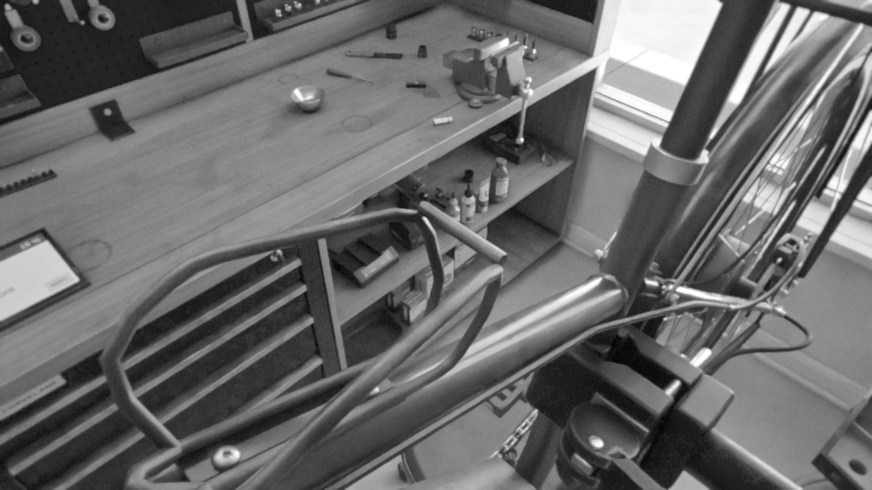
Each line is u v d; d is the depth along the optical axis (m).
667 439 0.424
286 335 1.345
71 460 1.106
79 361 0.972
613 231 2.207
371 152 1.352
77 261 1.088
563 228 2.271
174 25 1.405
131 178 1.273
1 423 0.953
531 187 1.926
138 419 0.182
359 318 1.992
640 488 0.374
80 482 1.150
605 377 0.426
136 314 0.183
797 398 1.882
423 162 1.372
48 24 1.225
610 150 2.032
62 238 1.133
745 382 1.923
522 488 0.501
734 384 1.917
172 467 1.291
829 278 1.702
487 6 1.900
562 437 0.423
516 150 2.018
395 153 1.349
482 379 0.292
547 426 0.511
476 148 2.089
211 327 1.190
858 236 1.605
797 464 1.723
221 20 1.478
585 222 2.289
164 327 1.092
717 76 0.346
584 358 0.437
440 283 0.265
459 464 1.087
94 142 1.372
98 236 1.138
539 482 0.548
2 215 1.181
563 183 2.146
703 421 0.407
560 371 0.452
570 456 0.410
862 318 1.692
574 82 1.891
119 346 0.181
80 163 1.311
